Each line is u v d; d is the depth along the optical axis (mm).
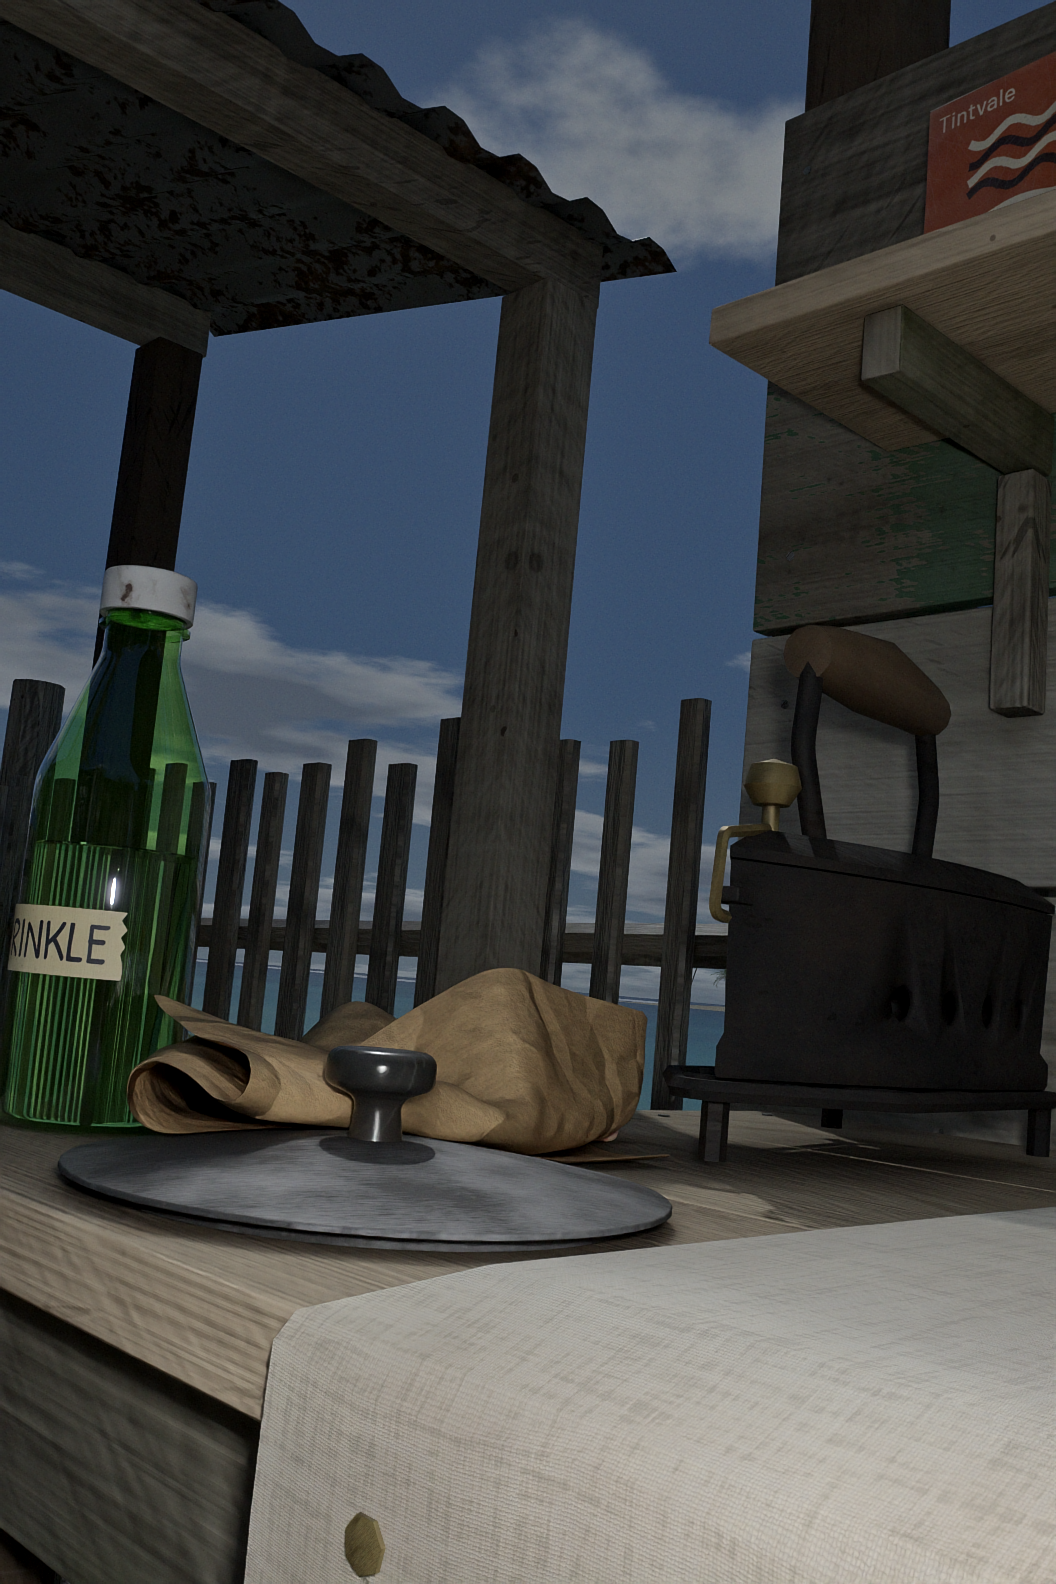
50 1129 481
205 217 1416
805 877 548
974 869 620
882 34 1011
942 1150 702
